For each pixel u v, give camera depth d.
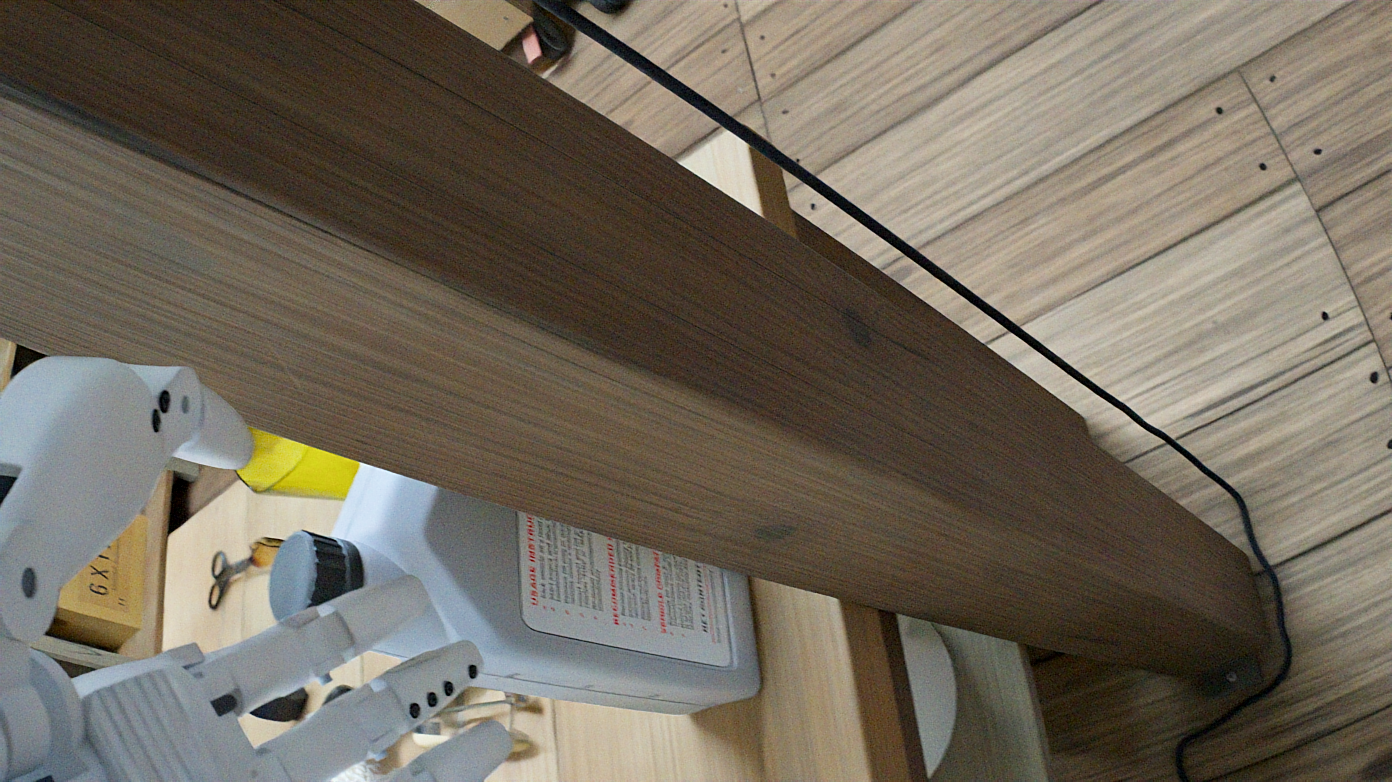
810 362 0.391
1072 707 1.036
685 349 0.331
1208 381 1.046
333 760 0.196
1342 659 0.853
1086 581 0.570
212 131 0.221
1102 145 1.226
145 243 0.232
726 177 0.704
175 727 0.140
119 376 0.134
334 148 0.250
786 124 1.605
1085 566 0.546
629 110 1.886
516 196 0.299
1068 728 1.030
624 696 0.519
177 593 1.111
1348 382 0.934
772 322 0.382
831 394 0.393
